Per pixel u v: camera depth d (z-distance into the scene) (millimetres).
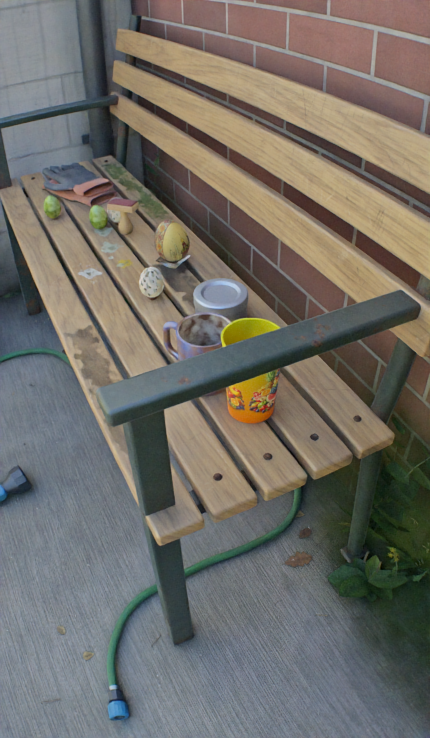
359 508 947
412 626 953
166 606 832
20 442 1326
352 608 991
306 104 769
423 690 856
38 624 972
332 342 614
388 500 1044
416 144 609
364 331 629
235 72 915
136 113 1337
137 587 1038
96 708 851
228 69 932
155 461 609
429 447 898
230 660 923
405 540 1045
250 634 961
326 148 897
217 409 797
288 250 1123
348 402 801
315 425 769
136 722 834
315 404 810
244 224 1262
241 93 911
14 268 1783
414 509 984
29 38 1372
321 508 1171
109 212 1209
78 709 848
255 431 763
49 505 1186
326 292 1046
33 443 1324
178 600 835
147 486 629
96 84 1469
